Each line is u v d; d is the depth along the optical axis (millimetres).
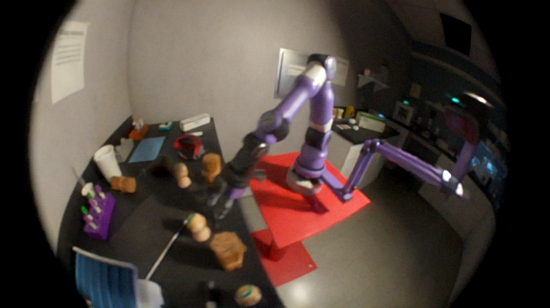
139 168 448
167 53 663
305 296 693
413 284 484
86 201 205
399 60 1603
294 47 983
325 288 740
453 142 1208
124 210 279
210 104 966
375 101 1767
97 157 288
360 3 896
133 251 189
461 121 75
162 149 585
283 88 1113
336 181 470
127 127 639
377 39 1226
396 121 2026
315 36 987
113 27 266
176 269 207
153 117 816
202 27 673
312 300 658
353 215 1409
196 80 842
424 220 1171
